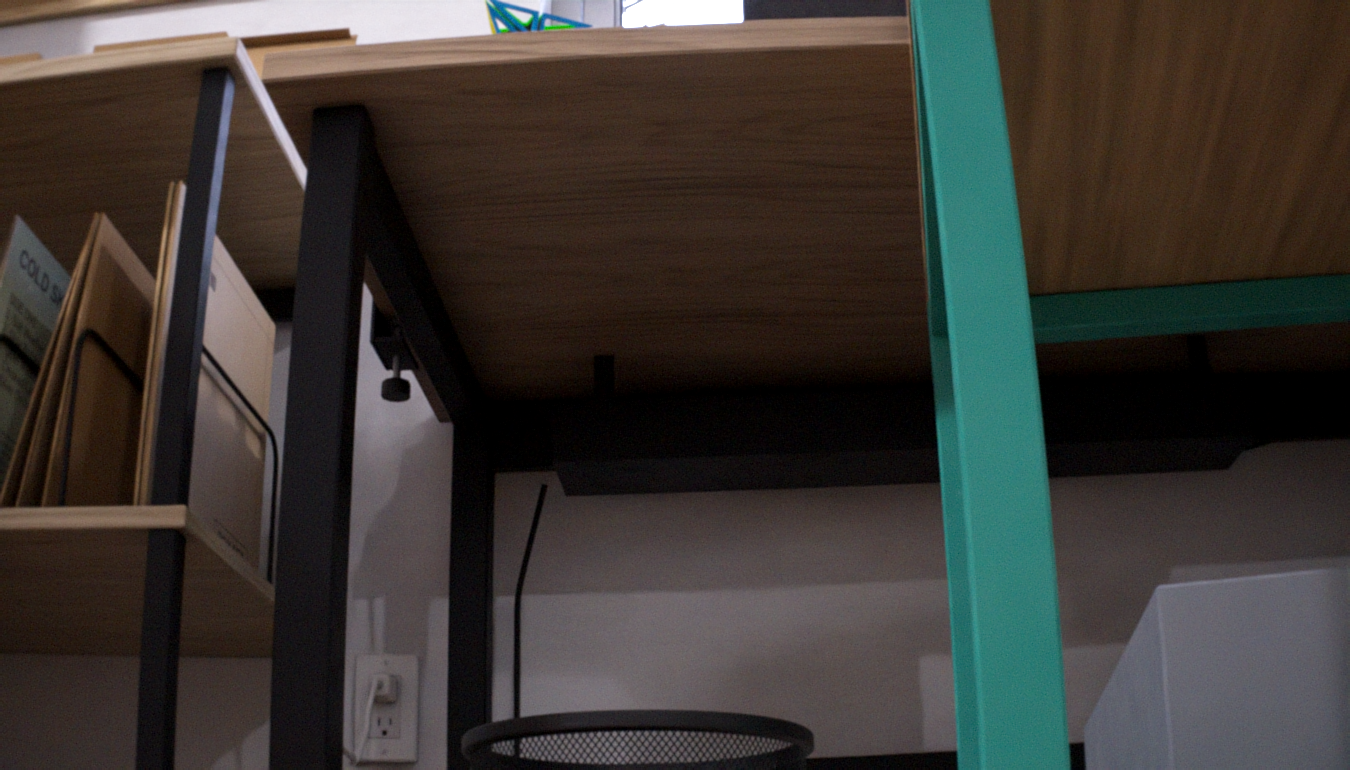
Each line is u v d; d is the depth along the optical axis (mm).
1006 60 835
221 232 1656
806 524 1700
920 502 1702
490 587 1626
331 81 1098
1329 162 931
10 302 1396
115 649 1628
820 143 1199
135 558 1287
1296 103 867
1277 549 1659
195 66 1354
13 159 1483
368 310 1816
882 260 1389
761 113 1157
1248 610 605
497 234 1329
